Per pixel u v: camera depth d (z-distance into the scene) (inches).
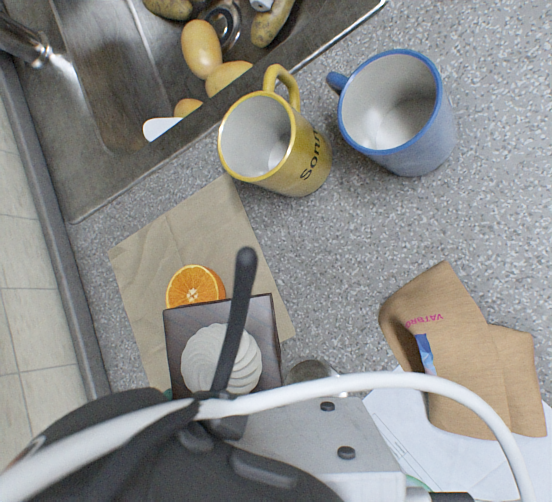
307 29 20.63
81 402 23.54
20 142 27.26
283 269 20.52
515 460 6.36
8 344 21.90
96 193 25.85
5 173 25.97
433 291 16.67
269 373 9.18
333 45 20.12
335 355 19.20
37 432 21.28
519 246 16.49
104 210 25.64
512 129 16.85
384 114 18.49
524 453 16.09
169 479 3.82
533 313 16.19
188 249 22.88
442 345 15.04
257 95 17.28
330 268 19.53
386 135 18.55
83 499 3.01
